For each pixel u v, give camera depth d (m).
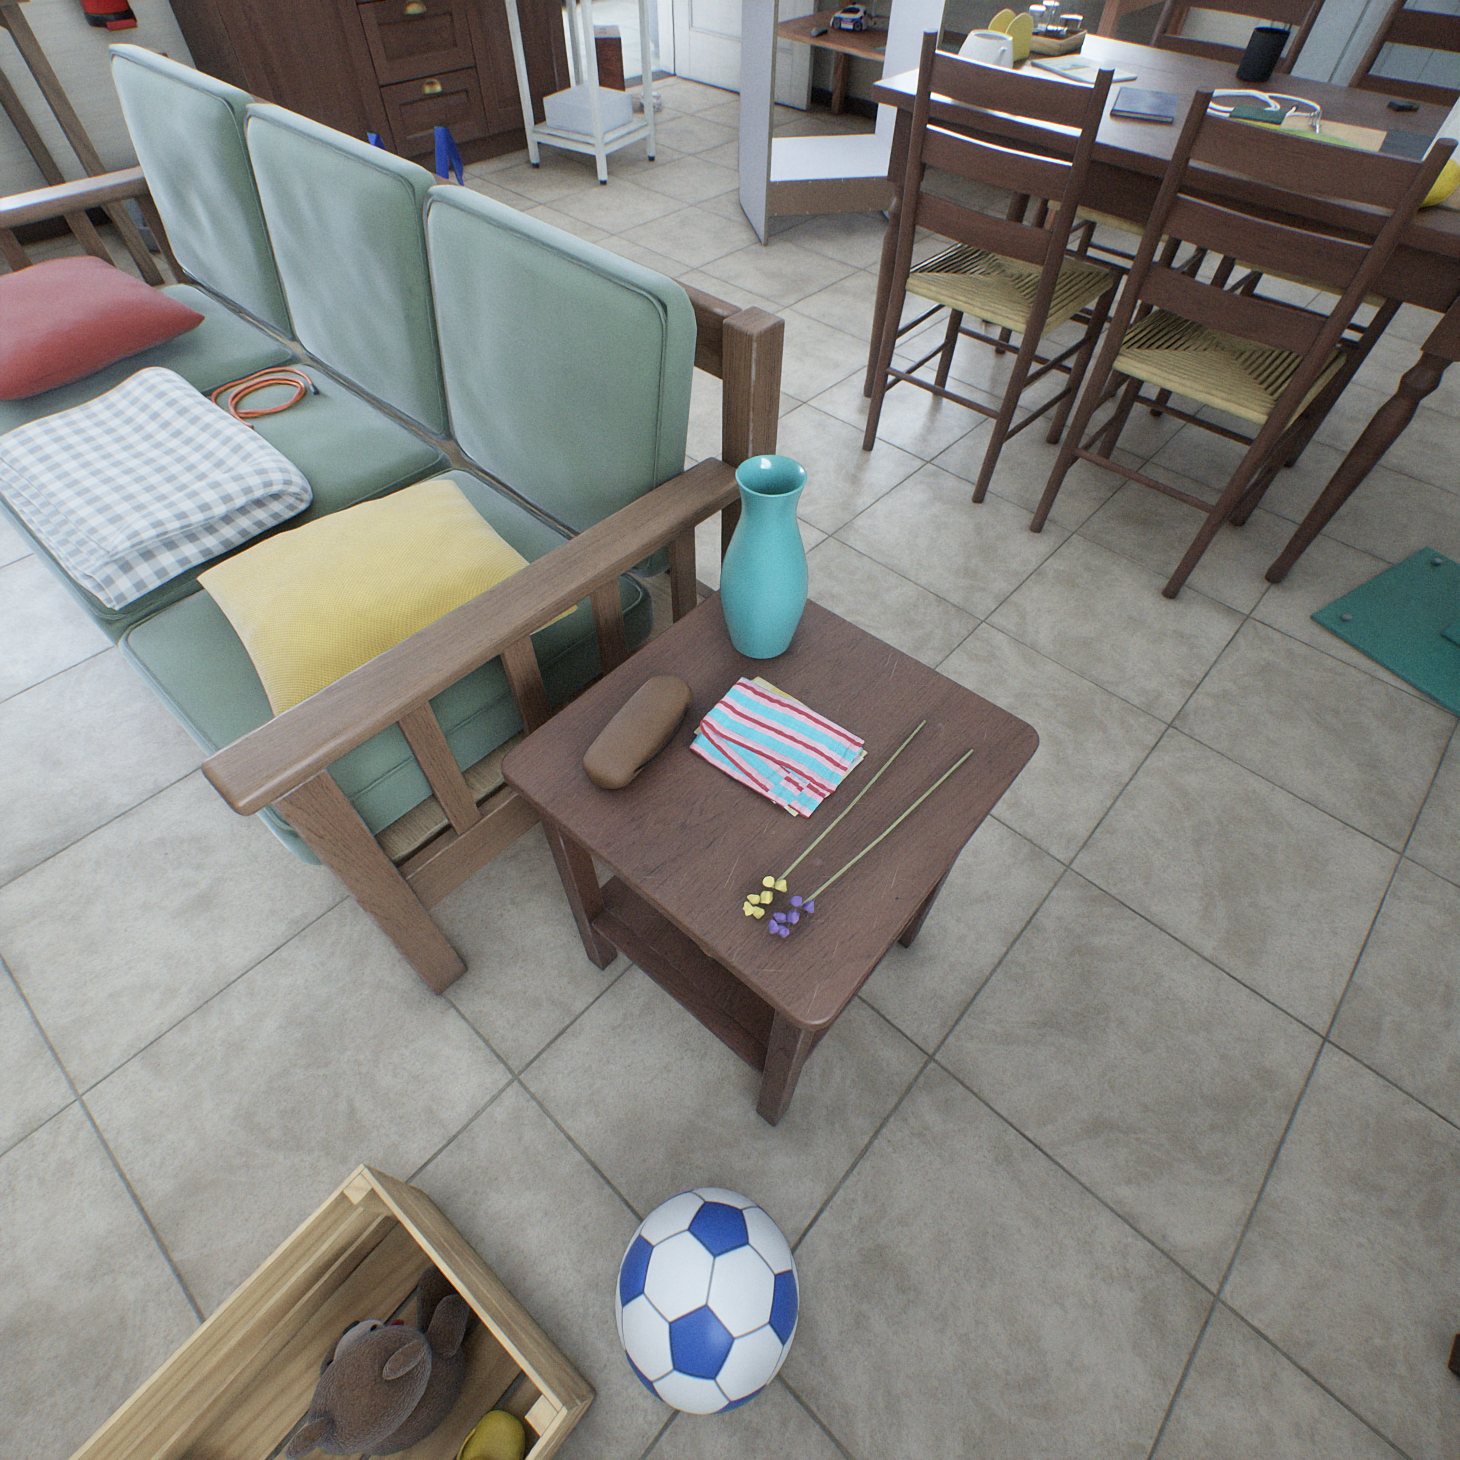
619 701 0.887
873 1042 1.206
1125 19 3.178
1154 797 1.499
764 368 0.977
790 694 0.899
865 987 1.259
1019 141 1.710
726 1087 1.161
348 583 1.001
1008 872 1.393
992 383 2.444
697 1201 0.922
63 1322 0.975
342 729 0.790
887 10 3.736
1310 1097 1.172
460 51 3.231
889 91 1.770
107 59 2.803
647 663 0.924
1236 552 1.959
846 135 3.224
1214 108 1.716
